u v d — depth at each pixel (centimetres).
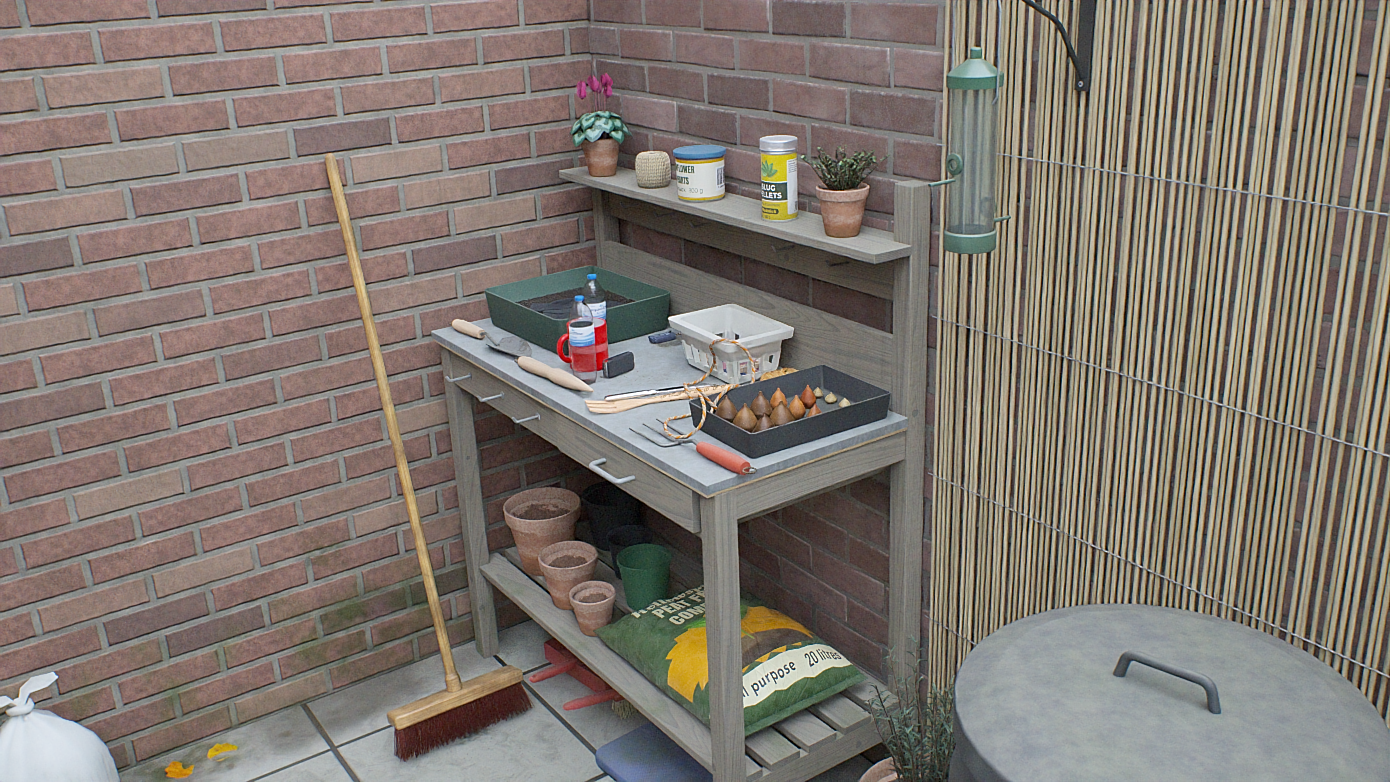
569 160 301.0
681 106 270.2
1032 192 193.9
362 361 284.1
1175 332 178.4
